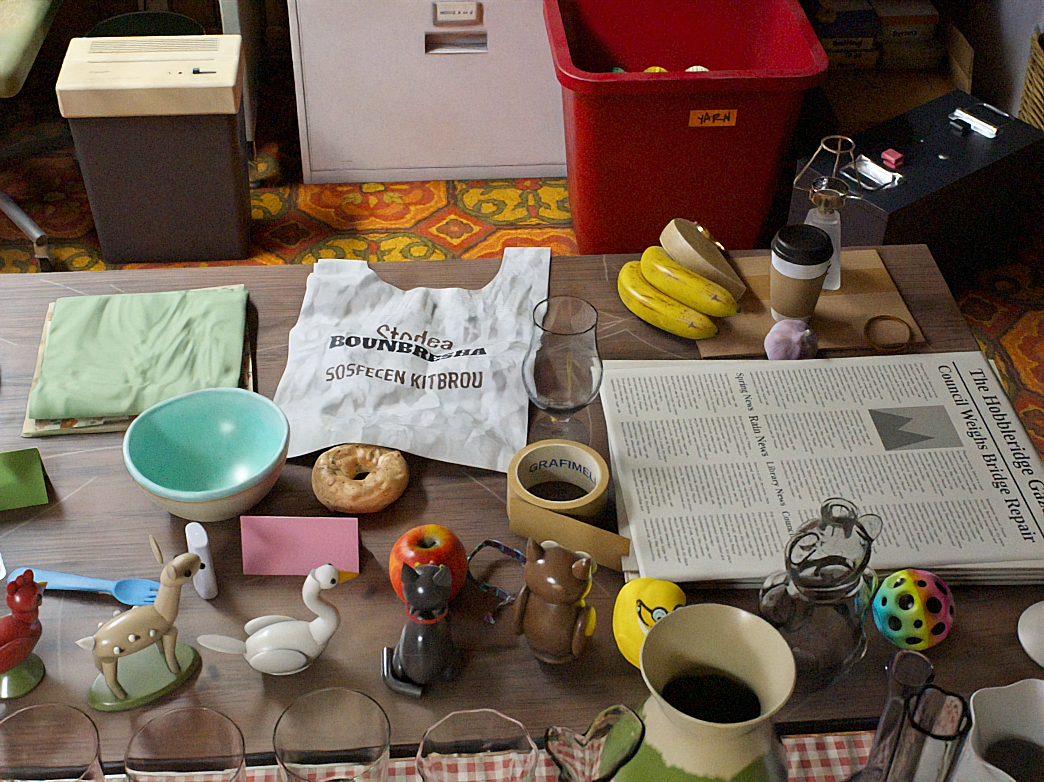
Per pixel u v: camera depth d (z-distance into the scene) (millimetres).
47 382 1501
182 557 1181
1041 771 1121
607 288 1675
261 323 1612
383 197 3168
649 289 1612
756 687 1000
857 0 3370
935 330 1627
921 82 3324
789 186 3235
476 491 1415
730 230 2942
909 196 2693
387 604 1302
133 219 2886
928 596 1236
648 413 1470
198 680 1233
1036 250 3062
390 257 2995
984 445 1443
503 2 2965
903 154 2807
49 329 1581
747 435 1448
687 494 1382
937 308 1658
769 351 1558
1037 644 1263
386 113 3106
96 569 1327
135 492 1404
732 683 1040
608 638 1277
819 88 3320
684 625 1004
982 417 1475
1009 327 2856
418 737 1193
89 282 1663
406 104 3096
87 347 1548
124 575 1322
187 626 1278
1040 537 1347
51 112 3418
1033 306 2910
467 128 3146
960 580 1327
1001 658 1269
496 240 3050
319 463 1398
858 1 3366
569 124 2879
